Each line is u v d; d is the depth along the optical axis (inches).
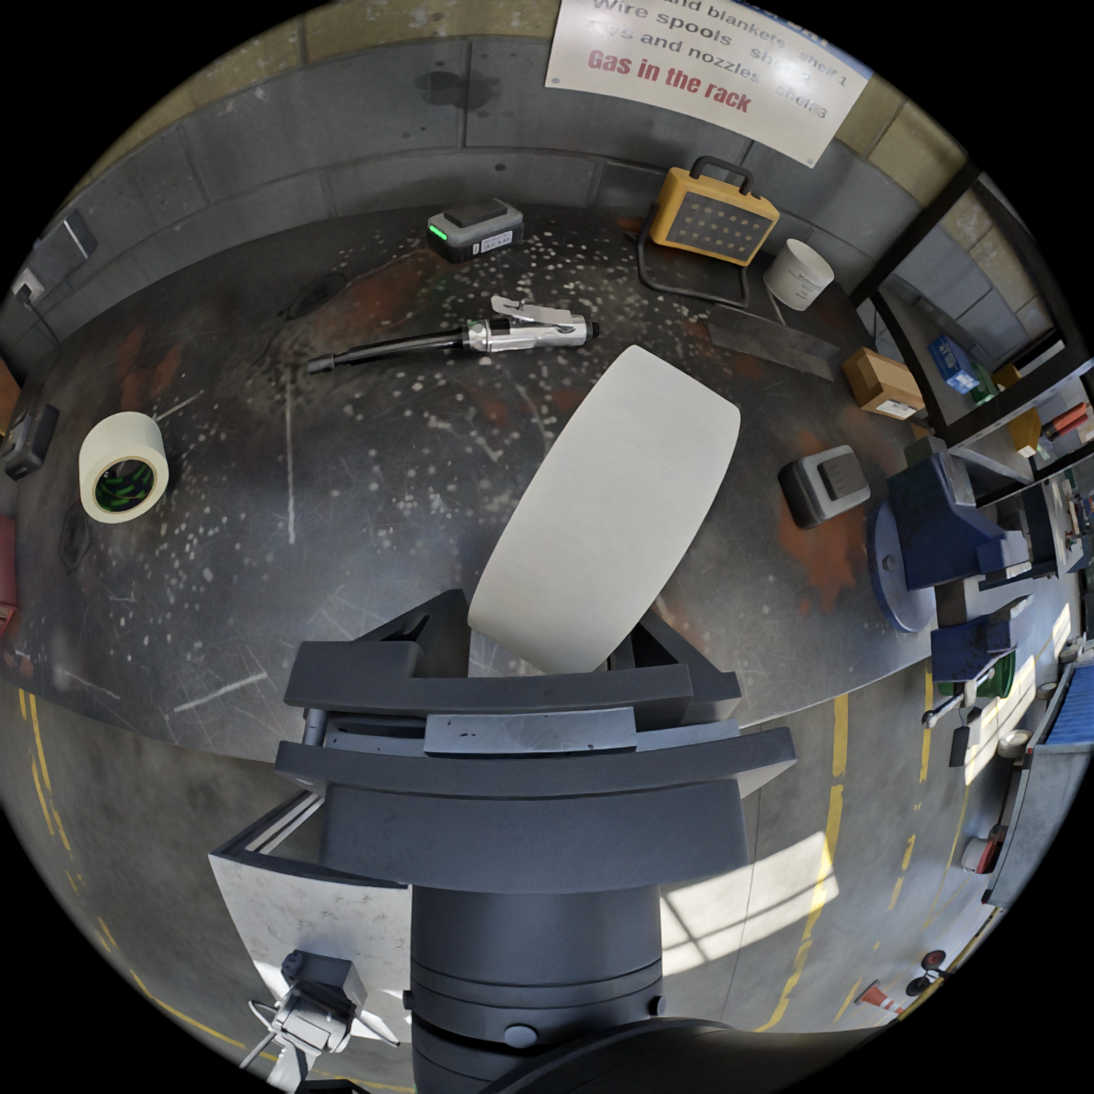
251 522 13.02
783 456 16.37
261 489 13.33
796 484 14.84
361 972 12.69
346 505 13.61
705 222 14.19
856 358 17.31
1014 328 15.54
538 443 14.93
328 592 12.91
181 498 12.77
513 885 2.15
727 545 14.99
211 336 14.51
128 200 7.40
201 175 9.53
